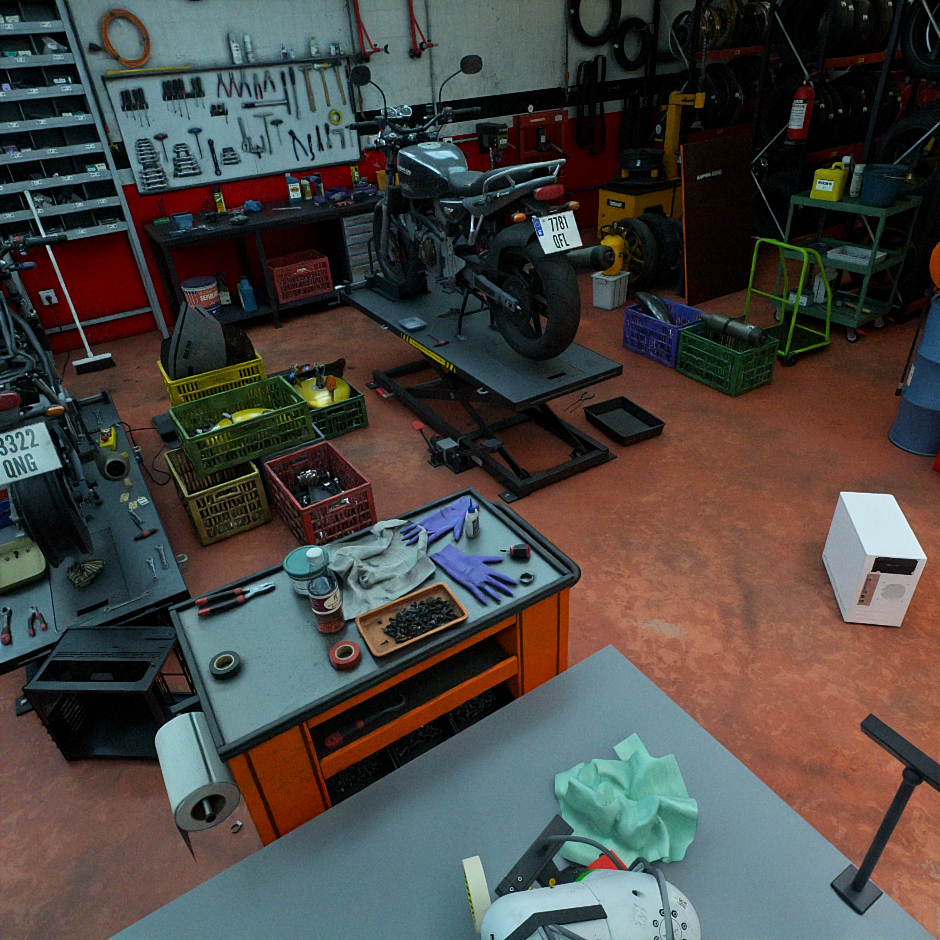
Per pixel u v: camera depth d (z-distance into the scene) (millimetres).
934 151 4715
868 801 2067
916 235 4813
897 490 3357
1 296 3011
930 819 2011
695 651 2590
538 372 3395
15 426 2208
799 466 3581
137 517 3045
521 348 3397
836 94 6014
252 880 1283
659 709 1543
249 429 3310
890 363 4521
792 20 5975
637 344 4868
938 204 4569
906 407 3581
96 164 4931
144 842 2096
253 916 1230
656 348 4710
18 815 2196
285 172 5858
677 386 4429
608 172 7692
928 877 1879
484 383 3323
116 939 1211
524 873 868
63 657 2260
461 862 1287
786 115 6428
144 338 5753
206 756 1535
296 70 5566
